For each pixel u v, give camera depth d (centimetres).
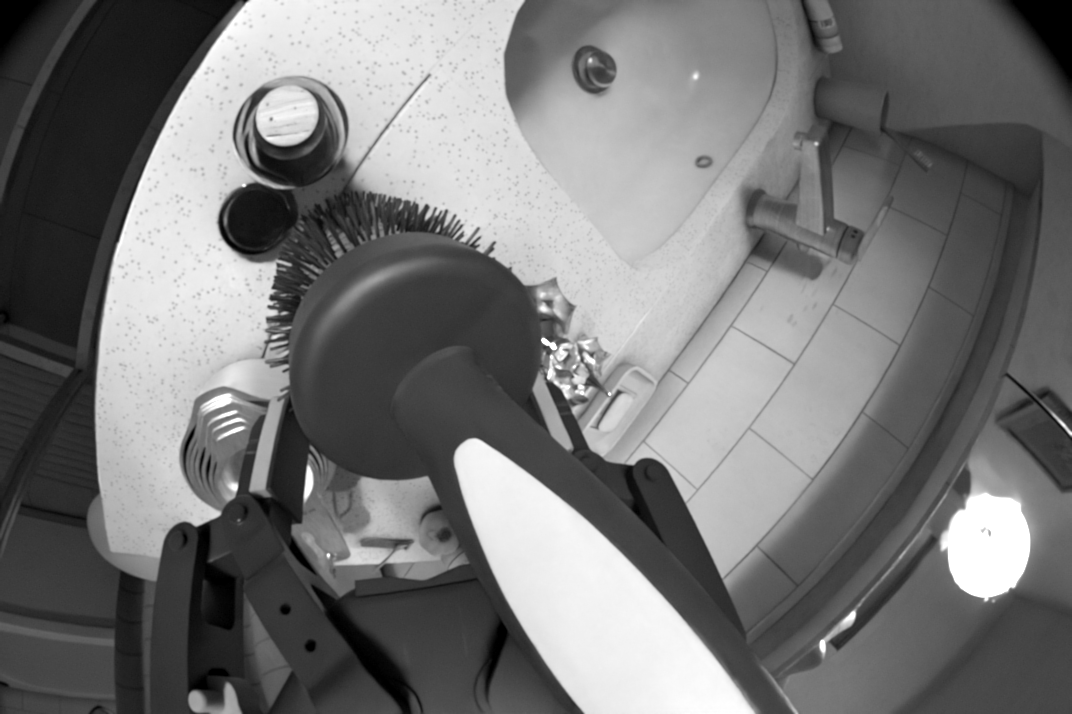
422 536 32.3
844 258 25.8
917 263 23.7
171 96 27.5
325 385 6.6
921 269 23.4
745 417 36.9
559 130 31.2
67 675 40.3
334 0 7.0
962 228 18.6
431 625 6.0
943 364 21.5
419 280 6.4
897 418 24.9
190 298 12.2
